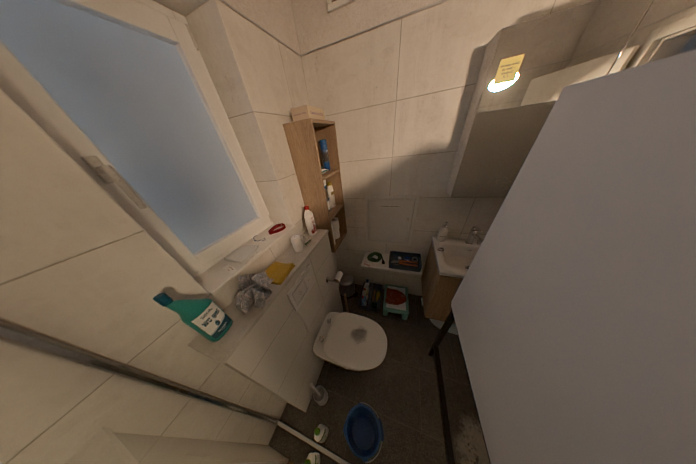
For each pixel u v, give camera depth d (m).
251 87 0.681
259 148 0.798
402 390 1.187
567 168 0.359
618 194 0.270
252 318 0.615
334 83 0.974
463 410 1.064
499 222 0.577
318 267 1.094
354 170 1.244
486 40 0.714
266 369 0.708
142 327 0.452
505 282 0.513
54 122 0.376
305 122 0.826
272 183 0.901
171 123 0.580
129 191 0.455
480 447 0.938
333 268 1.373
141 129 0.516
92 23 0.420
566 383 0.315
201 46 0.620
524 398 0.402
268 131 0.788
